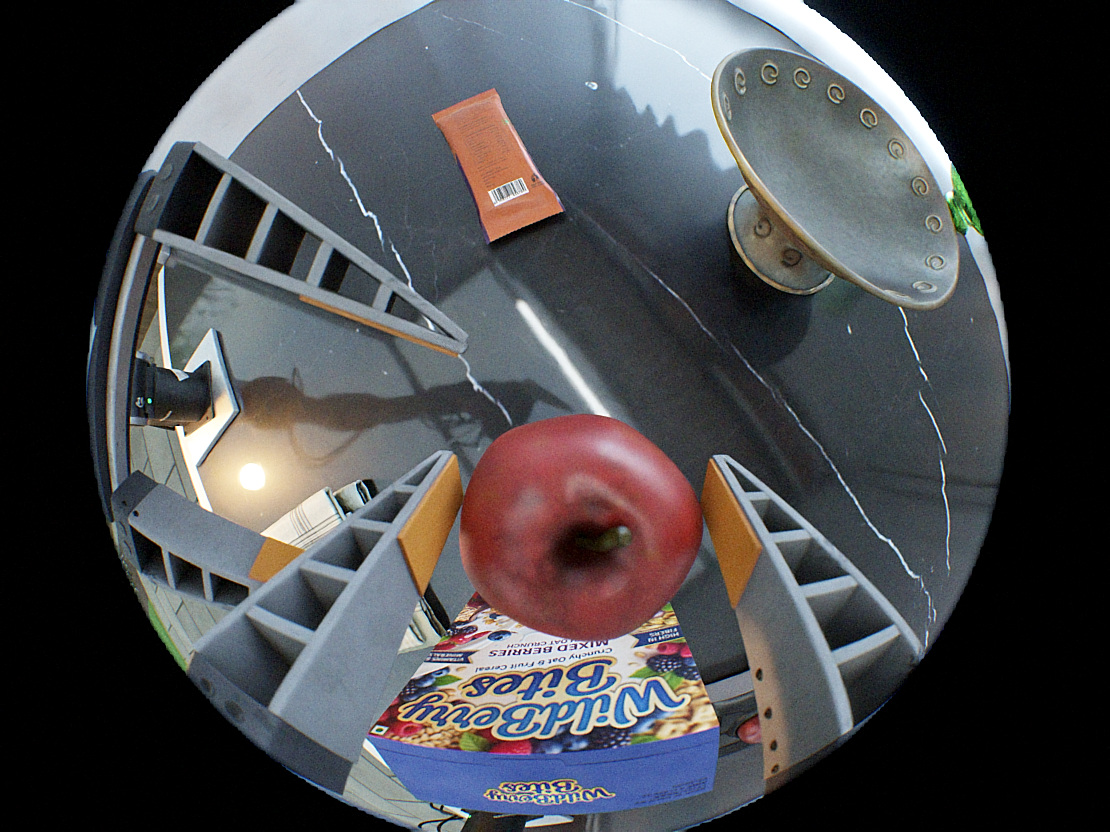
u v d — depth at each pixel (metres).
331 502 0.287
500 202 0.300
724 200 0.298
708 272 0.294
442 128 0.320
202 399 0.327
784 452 0.272
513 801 0.084
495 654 0.165
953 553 0.220
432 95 0.350
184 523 0.063
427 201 0.332
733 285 0.290
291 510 0.321
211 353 0.345
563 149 0.321
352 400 0.322
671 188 0.304
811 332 0.278
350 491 0.297
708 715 0.089
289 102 0.397
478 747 0.093
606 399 0.295
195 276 0.381
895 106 0.223
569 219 0.313
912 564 0.236
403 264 0.328
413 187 0.337
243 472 0.334
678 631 0.154
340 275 0.076
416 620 0.281
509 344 0.308
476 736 0.100
